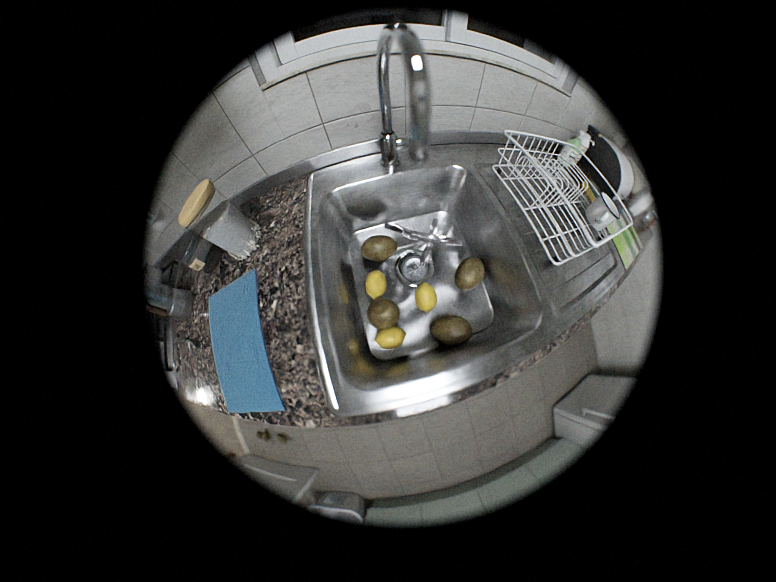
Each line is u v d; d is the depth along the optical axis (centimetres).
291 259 29.3
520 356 21.9
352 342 31.1
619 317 67.1
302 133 29.0
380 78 18.2
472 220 42.3
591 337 94.5
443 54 18.1
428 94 10.6
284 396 20.3
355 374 25.2
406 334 38.2
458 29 13.4
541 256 28.9
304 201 34.6
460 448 75.3
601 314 87.0
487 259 40.0
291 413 19.2
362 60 17.8
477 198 37.4
